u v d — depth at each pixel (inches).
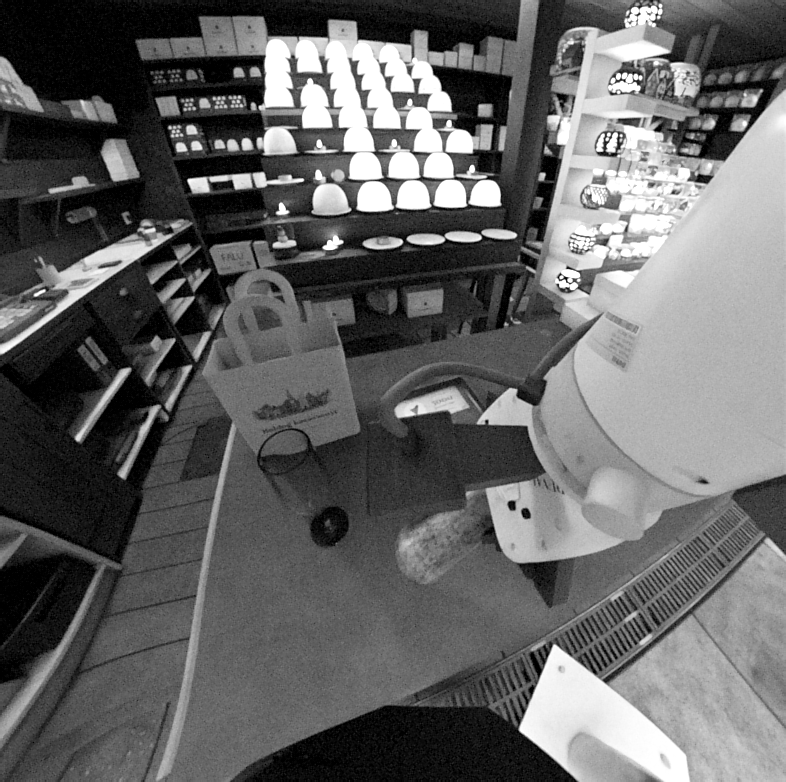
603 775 18.57
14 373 27.82
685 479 2.80
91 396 42.85
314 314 33.46
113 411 53.43
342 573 13.01
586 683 27.48
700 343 2.25
